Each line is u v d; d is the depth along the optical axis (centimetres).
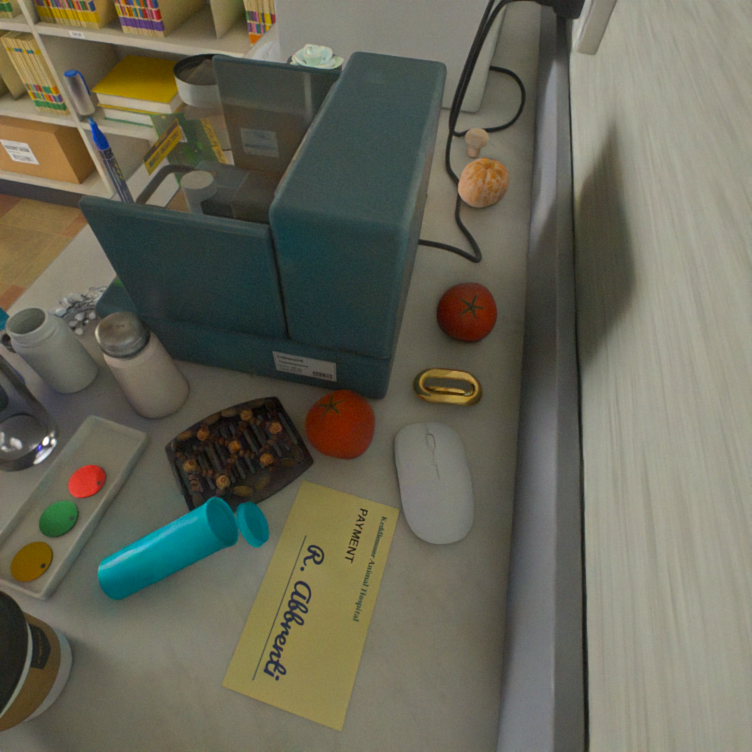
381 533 39.0
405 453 41.3
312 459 42.4
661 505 22.2
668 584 20.3
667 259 26.9
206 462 40.4
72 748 30.4
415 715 32.0
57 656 30.5
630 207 34.2
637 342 28.4
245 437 42.5
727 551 17.3
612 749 21.5
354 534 38.9
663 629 19.9
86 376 45.4
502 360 49.9
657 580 21.1
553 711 24.3
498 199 62.5
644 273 29.5
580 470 32.8
